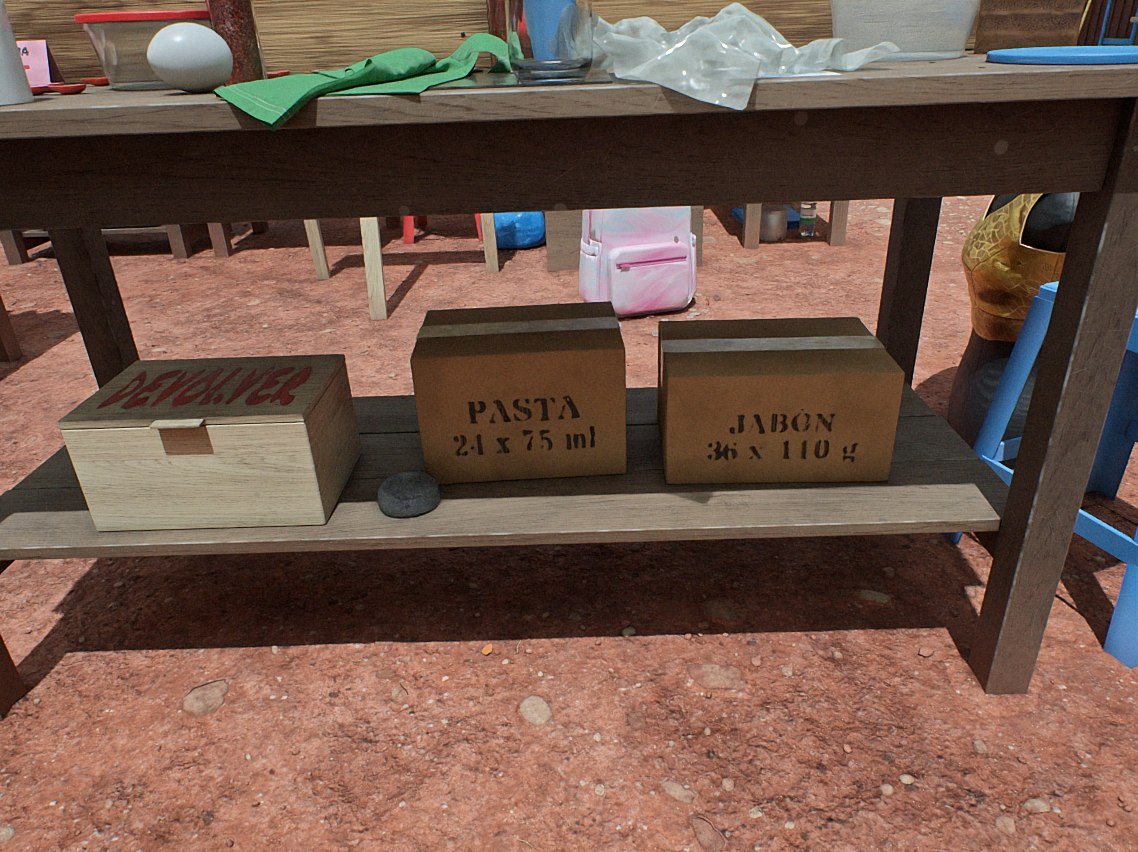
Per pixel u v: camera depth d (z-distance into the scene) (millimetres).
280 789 973
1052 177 783
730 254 3072
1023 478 950
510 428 1095
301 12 1017
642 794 950
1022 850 869
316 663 1166
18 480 1680
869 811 917
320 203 793
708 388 1040
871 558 1340
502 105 707
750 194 790
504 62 906
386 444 1247
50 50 957
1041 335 1173
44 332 2532
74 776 1002
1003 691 1059
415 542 1023
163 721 1077
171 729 1064
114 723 1077
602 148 770
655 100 706
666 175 781
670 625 1210
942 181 784
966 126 762
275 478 1015
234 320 2578
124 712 1094
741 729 1031
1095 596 1234
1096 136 766
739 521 1022
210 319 2593
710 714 1055
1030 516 939
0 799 973
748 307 2506
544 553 1387
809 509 1041
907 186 786
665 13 1018
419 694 1104
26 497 1139
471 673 1136
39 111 709
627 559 1362
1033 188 787
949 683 1087
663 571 1331
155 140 767
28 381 2176
